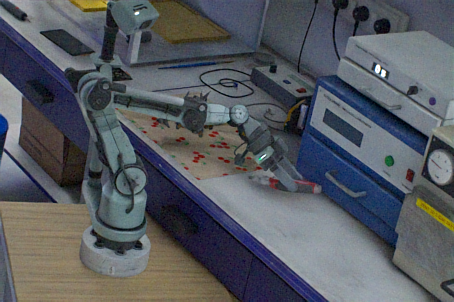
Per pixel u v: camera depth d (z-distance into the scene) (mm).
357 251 2316
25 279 2358
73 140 2900
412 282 2249
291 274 2213
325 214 2427
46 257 2444
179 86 2862
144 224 2439
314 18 3052
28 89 2985
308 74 3087
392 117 2348
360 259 2291
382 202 2336
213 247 2480
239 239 2330
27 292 2319
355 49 2409
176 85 2864
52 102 2963
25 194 3864
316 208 2443
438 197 2167
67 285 2368
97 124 2336
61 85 2917
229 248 2435
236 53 3092
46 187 3606
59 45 2939
